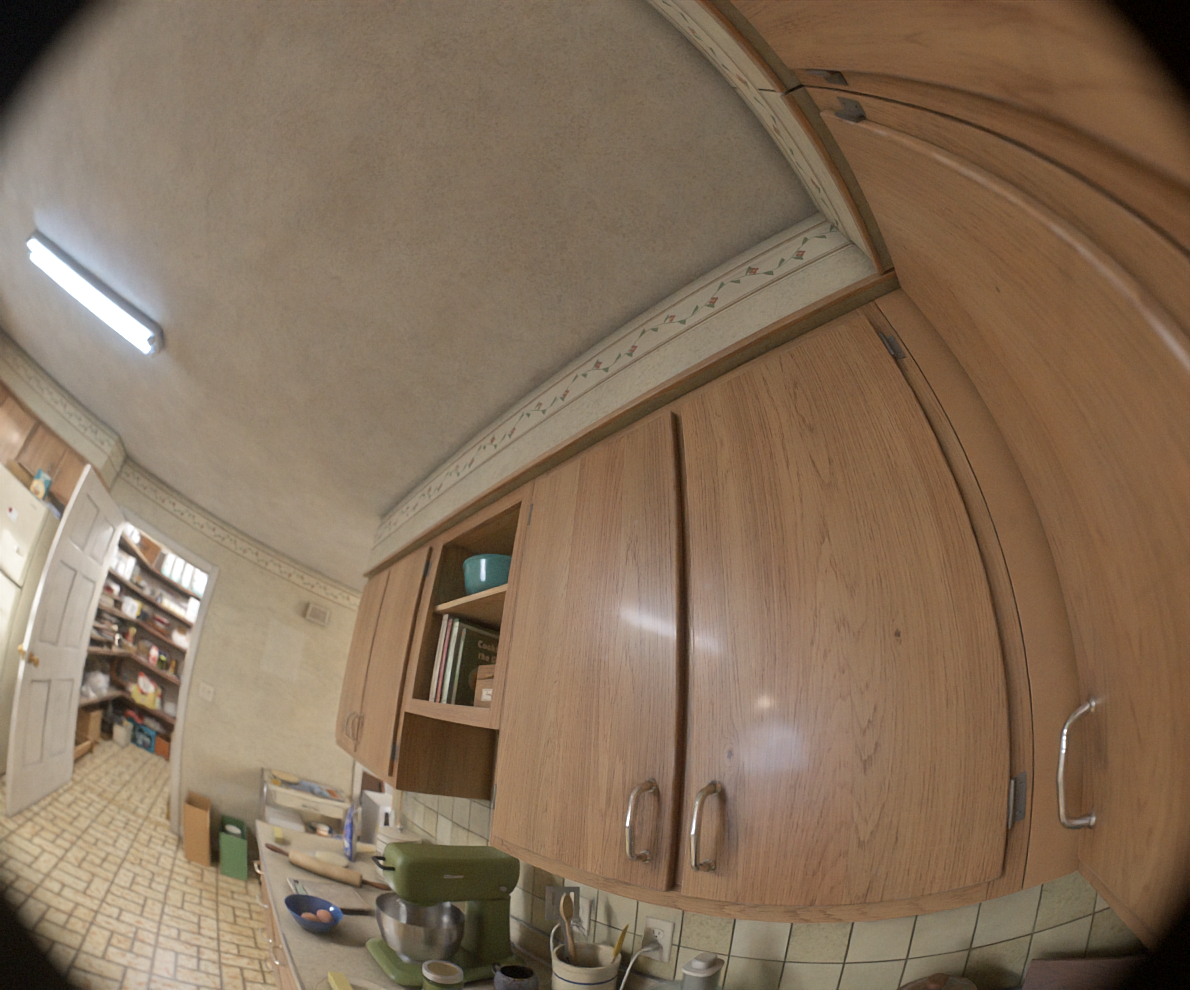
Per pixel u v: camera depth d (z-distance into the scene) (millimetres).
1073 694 135
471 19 309
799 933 330
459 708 752
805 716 330
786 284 596
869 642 319
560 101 484
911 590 308
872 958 211
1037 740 148
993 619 230
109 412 1082
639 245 749
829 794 269
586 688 541
